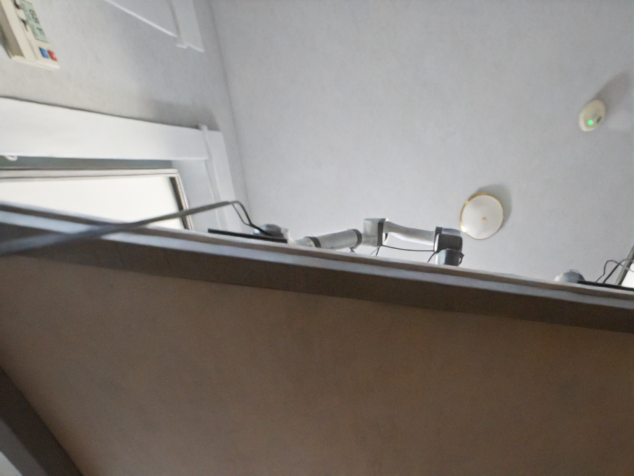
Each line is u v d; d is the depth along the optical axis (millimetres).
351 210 2043
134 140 1162
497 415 719
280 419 712
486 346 618
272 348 610
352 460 793
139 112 1202
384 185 1968
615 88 1745
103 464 778
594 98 1763
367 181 1954
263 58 1651
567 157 1908
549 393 687
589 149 1889
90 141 1020
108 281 533
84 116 1002
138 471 796
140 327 580
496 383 669
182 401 677
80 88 1011
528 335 607
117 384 649
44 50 893
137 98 1193
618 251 2223
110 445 743
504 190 1998
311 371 642
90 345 598
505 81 1713
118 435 727
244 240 506
